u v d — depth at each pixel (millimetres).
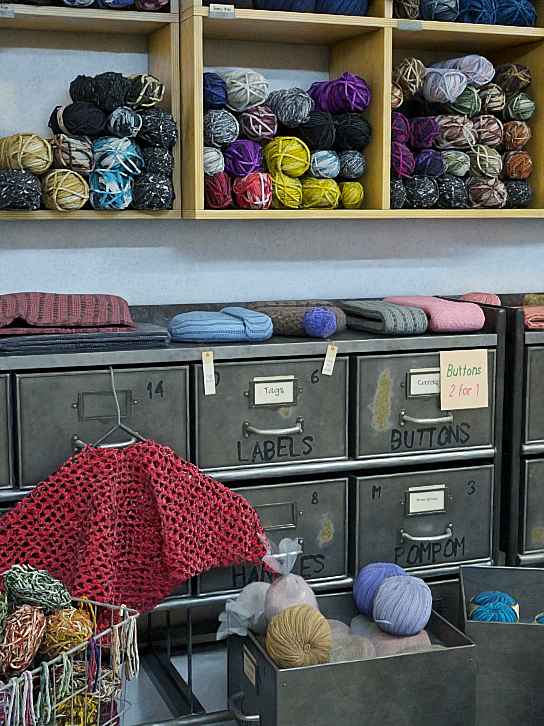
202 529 2175
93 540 2030
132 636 1850
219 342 2299
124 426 2104
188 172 2308
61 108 2318
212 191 2309
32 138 2178
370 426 2358
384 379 2354
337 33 2457
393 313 2377
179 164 2352
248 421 2264
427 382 2390
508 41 2578
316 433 2323
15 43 2396
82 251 2504
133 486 2127
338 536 2364
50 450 2118
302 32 2442
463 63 2531
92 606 2146
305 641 1971
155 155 2263
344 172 2451
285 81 2618
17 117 2417
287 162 2375
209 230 2601
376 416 2359
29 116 2426
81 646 1745
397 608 2147
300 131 2407
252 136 2387
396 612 2148
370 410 2352
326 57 2646
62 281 2497
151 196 2270
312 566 2353
